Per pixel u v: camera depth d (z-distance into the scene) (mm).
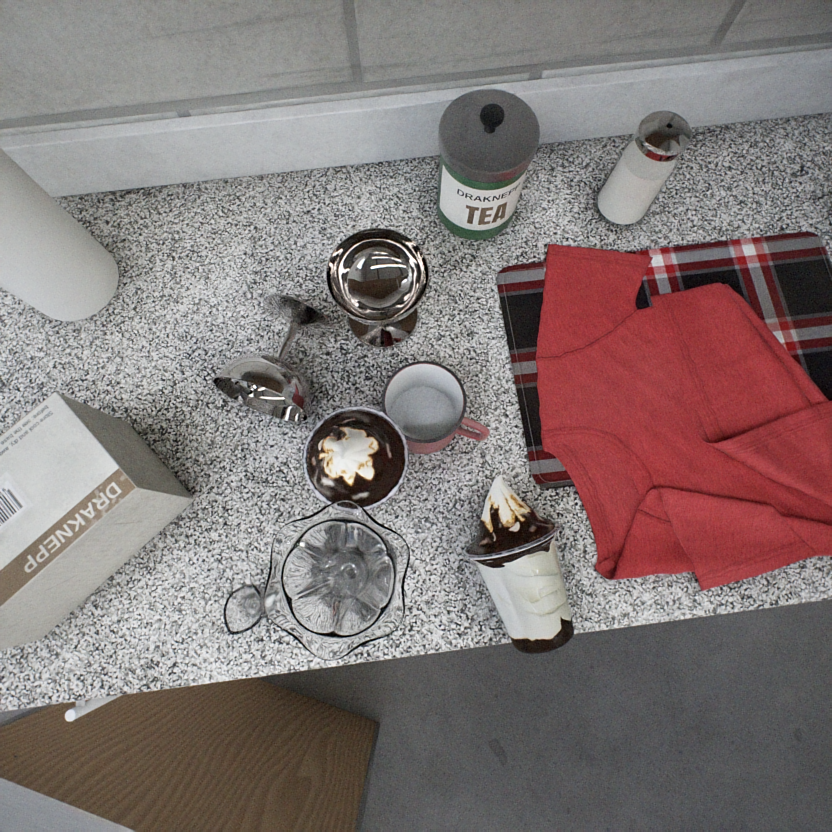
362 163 705
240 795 825
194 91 593
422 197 692
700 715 1345
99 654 557
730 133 715
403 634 561
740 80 647
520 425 616
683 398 617
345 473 465
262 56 563
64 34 514
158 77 571
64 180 668
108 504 467
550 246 671
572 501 594
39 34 511
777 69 637
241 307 655
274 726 1117
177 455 609
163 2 497
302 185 698
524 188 695
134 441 579
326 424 508
